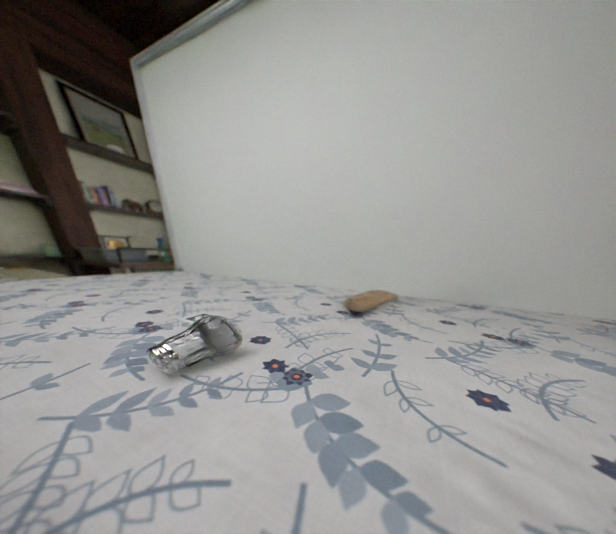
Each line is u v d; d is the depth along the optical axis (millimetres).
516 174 444
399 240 589
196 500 102
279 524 94
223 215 830
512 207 465
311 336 305
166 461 119
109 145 1816
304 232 706
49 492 102
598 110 373
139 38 1759
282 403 169
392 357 252
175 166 845
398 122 497
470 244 522
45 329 292
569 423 160
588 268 449
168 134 802
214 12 564
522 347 296
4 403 157
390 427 149
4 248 1612
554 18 358
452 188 498
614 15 334
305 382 197
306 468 119
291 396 177
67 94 1663
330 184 614
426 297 613
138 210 2301
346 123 542
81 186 1773
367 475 116
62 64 1496
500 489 112
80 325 312
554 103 390
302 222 695
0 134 1476
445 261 559
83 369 203
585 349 297
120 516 94
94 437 132
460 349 281
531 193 445
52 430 136
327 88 532
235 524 93
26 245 1699
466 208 500
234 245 863
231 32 580
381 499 105
